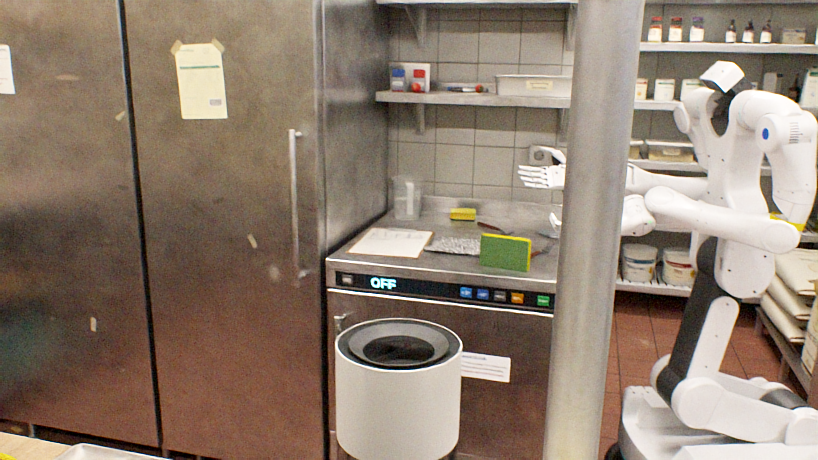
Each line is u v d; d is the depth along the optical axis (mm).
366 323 1357
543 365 1879
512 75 2356
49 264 2258
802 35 3563
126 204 2116
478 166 2529
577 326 251
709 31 3901
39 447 1018
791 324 3223
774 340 3319
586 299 247
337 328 1956
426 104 2524
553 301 1823
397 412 1171
